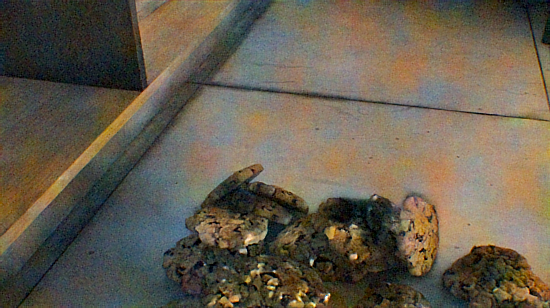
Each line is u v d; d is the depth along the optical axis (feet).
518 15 4.519
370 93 3.478
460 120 3.208
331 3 4.778
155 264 2.305
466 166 2.844
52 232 2.469
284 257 2.246
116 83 2.816
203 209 2.339
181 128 3.161
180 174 2.808
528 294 2.047
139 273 2.265
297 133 3.109
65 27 2.718
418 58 3.882
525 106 3.333
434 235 2.259
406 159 2.898
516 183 2.727
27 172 2.261
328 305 2.045
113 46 2.711
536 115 3.248
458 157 2.909
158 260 2.324
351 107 3.338
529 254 2.335
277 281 1.981
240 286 2.003
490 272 2.112
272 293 1.938
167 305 2.080
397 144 3.012
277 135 3.094
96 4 2.617
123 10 2.601
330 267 2.220
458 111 3.302
